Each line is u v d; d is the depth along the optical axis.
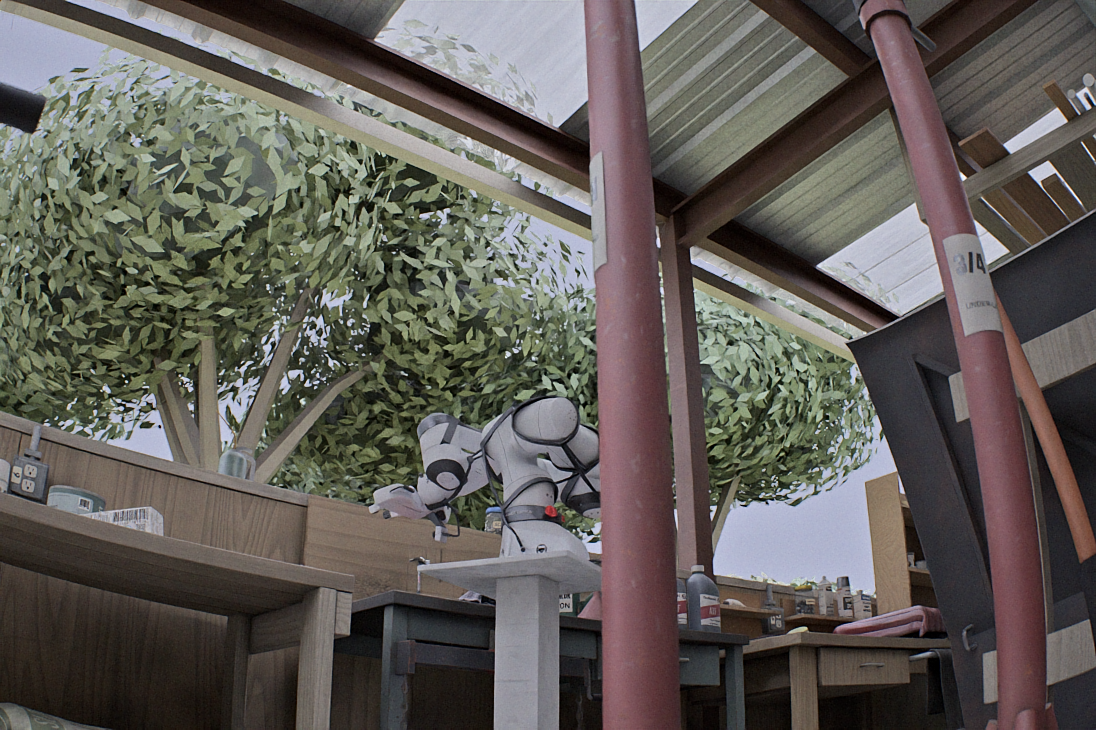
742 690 2.515
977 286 0.735
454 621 2.046
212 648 2.179
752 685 2.737
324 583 1.782
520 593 1.826
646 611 0.519
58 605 1.958
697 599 2.638
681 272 3.995
